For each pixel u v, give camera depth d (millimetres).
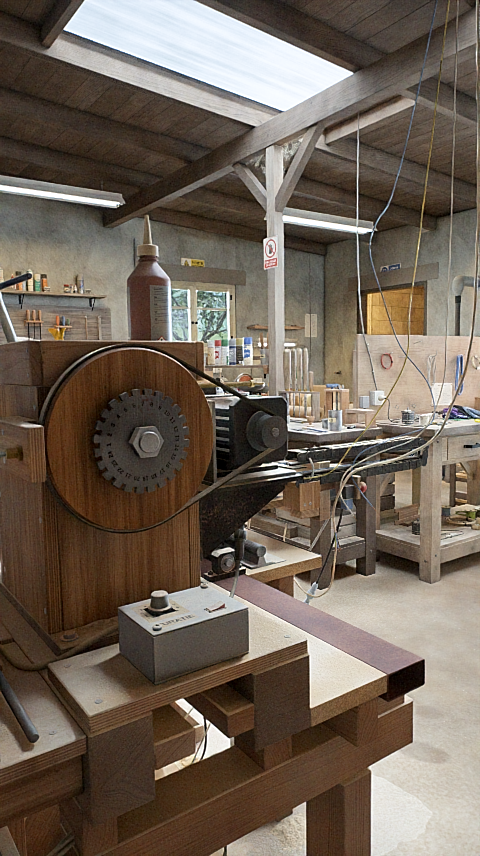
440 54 2890
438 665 2454
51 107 4140
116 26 3289
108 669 666
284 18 2998
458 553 3480
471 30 2751
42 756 554
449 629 2781
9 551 885
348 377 7748
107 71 3480
